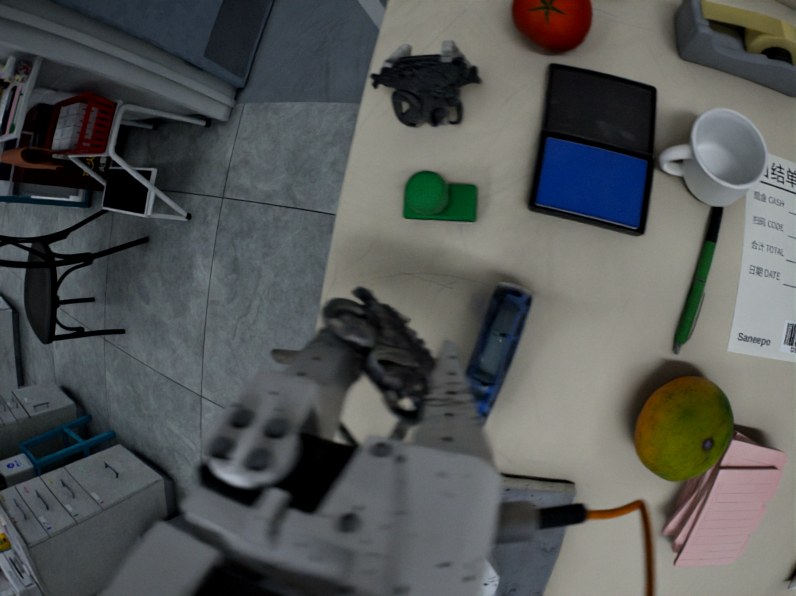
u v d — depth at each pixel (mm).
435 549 62
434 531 66
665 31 232
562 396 285
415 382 144
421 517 69
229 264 1347
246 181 1303
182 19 895
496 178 289
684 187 244
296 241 1254
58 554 875
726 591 232
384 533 65
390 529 66
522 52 273
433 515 69
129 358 1597
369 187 320
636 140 251
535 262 285
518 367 294
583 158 255
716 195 207
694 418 201
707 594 240
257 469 73
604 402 275
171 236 1440
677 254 251
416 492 74
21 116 602
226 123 1322
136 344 1567
